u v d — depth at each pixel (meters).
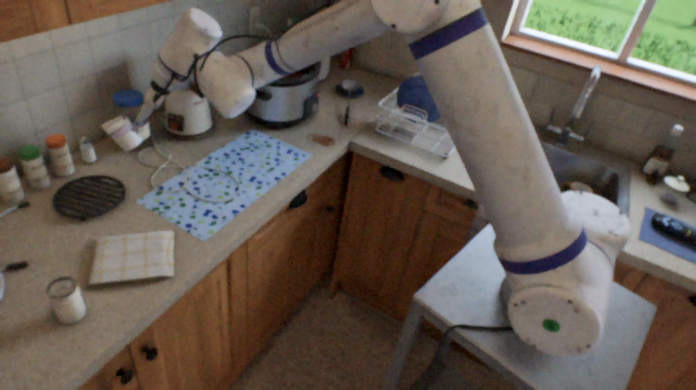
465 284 1.098
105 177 1.266
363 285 2.022
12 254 1.030
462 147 0.756
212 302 1.273
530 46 1.792
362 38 0.962
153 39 1.472
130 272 1.014
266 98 1.499
